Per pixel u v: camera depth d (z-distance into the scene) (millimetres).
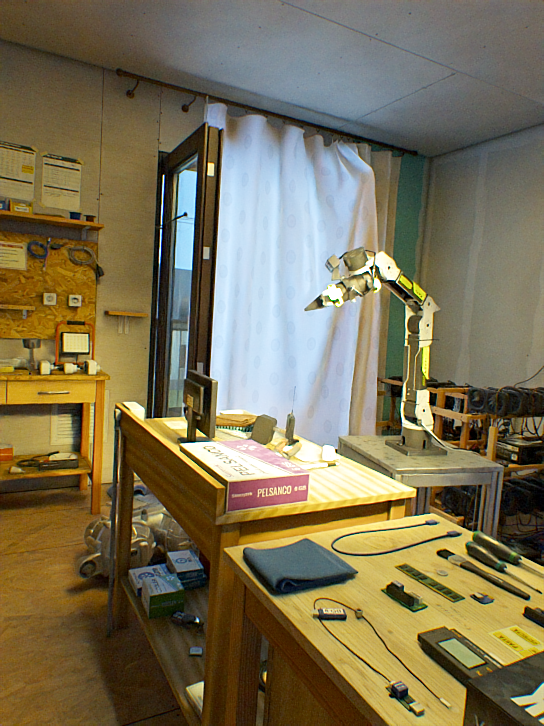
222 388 3613
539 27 2413
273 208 3609
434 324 4356
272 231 3622
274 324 3666
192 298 2808
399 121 3657
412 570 966
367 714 630
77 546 2536
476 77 2937
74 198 3141
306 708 881
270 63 2936
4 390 2639
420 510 1892
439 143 4047
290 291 3539
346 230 3508
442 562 1014
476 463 1561
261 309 3615
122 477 1855
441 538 1128
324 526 1227
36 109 2994
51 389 2744
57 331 3048
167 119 3347
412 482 1466
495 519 1564
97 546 2183
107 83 3155
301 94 3320
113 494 1815
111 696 1585
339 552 1024
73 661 1727
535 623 824
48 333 3139
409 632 778
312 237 3621
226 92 3367
